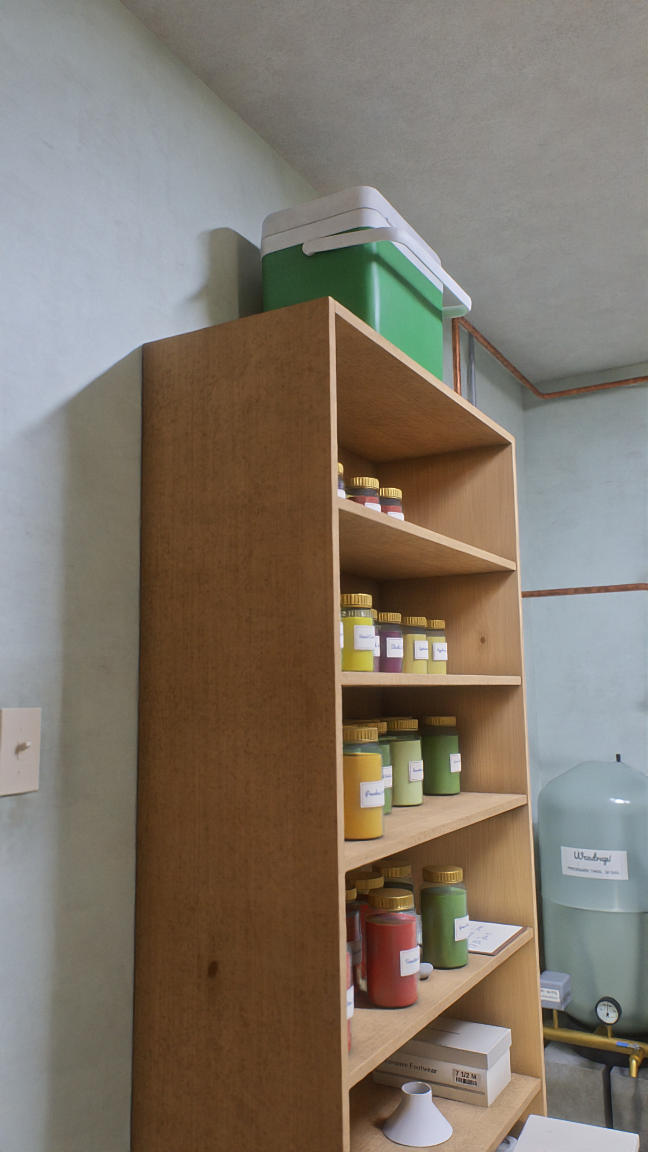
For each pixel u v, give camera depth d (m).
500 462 2.128
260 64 1.715
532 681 3.339
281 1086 1.255
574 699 3.296
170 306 1.612
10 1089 1.188
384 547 1.716
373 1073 1.927
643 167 2.073
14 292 1.298
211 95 1.782
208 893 1.348
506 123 1.903
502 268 2.547
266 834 1.310
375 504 1.779
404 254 1.771
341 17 1.601
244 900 1.316
